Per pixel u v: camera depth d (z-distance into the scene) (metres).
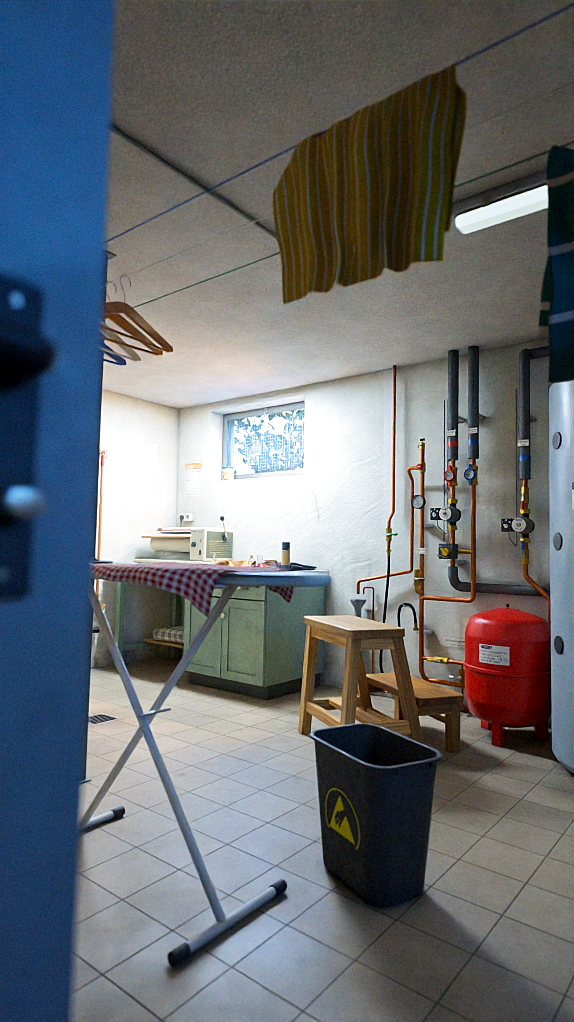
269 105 1.686
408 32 1.443
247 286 2.842
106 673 4.464
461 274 2.676
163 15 1.411
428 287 2.813
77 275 0.438
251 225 2.308
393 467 3.944
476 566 3.614
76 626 0.430
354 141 1.181
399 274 2.687
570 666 2.546
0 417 0.384
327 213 1.236
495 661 2.965
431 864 1.828
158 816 2.112
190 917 1.541
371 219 1.153
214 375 4.311
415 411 3.932
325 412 4.382
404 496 3.942
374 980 1.331
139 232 2.377
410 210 1.108
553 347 1.247
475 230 2.147
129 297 2.997
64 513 0.425
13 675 0.393
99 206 0.454
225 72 1.574
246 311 3.140
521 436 3.375
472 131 1.773
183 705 3.602
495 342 3.523
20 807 0.395
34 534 0.407
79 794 0.429
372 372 4.155
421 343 3.565
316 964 1.378
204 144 1.853
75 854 0.425
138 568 1.520
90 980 1.314
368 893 1.605
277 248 2.479
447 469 3.754
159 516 5.181
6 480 0.386
